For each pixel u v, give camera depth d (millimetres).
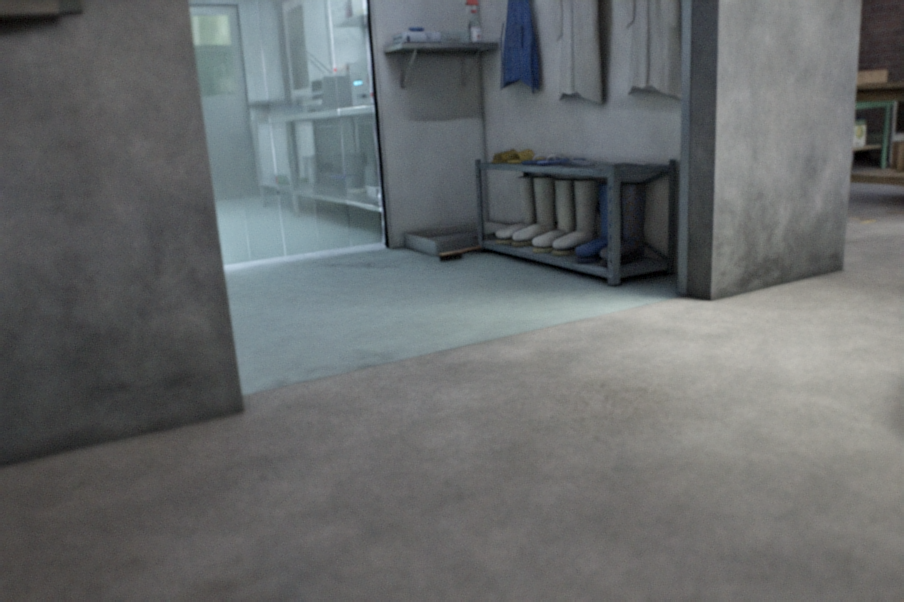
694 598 1068
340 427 1762
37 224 1582
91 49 1564
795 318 2404
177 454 1663
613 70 3258
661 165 2975
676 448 1545
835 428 1586
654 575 1128
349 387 2027
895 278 2842
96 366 1701
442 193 4287
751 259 2738
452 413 1806
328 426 1772
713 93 2496
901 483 1340
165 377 1784
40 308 1619
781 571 1114
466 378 2042
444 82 4149
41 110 1542
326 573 1186
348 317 2757
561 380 1981
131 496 1478
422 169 4193
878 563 1114
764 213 2722
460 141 4275
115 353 1716
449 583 1142
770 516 1266
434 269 3539
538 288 3029
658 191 3144
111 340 1706
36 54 1516
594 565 1164
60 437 1693
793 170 2754
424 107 4121
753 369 1971
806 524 1234
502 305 2794
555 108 3684
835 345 2117
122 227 1668
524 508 1349
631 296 2810
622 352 2177
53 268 1615
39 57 1519
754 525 1243
